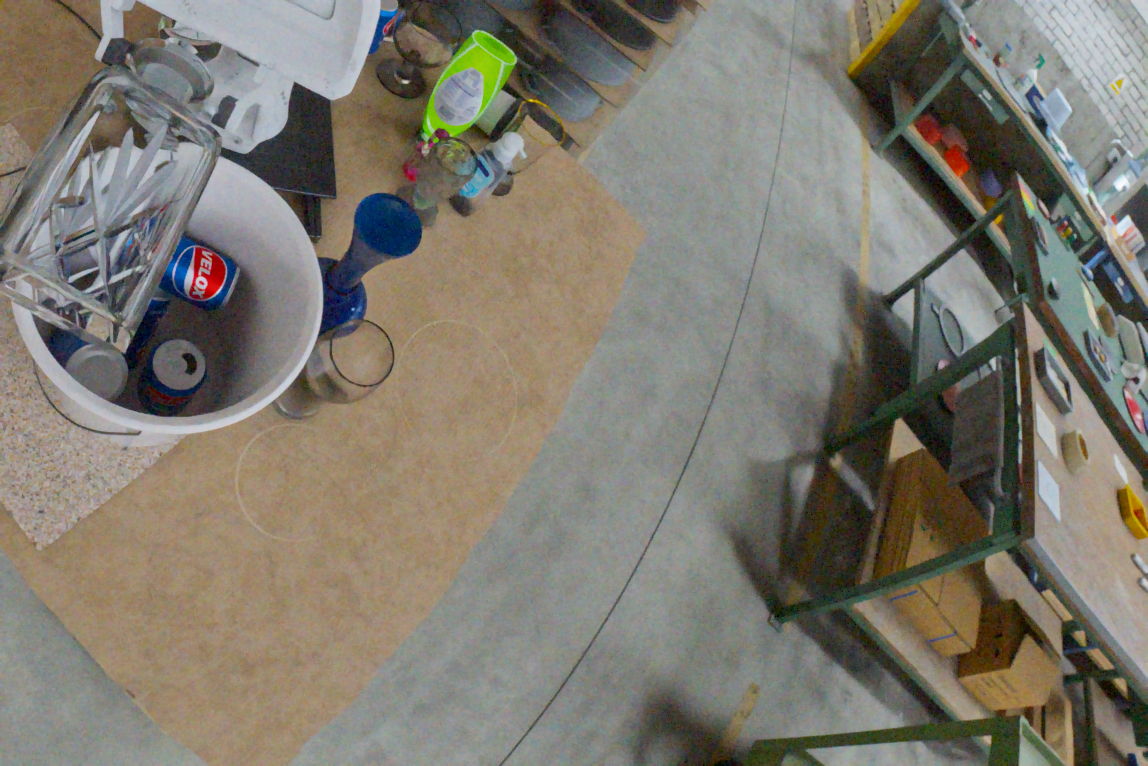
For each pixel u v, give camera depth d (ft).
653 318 5.163
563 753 2.206
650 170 6.692
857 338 5.029
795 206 6.623
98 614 1.608
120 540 1.811
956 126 7.614
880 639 1.699
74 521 1.826
